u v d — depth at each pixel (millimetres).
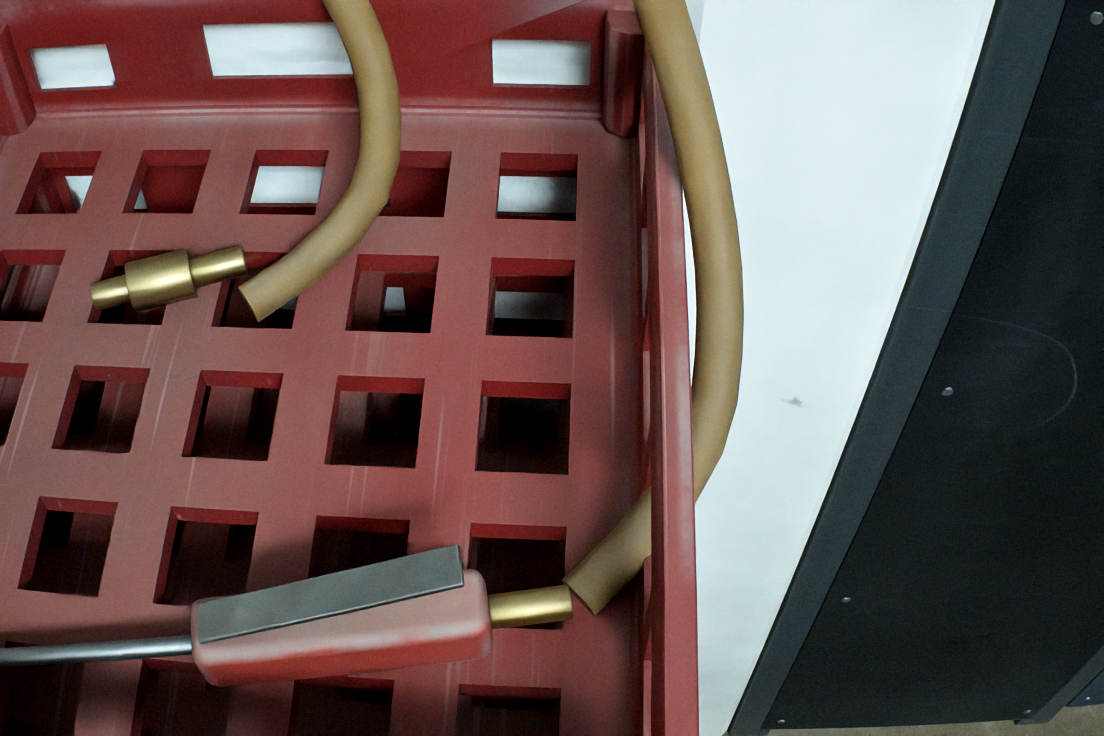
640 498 475
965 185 690
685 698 362
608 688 455
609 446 517
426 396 531
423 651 444
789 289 767
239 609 431
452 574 419
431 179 678
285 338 548
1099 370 829
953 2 577
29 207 612
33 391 530
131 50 599
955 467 940
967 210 707
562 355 544
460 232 584
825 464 934
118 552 485
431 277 701
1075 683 1343
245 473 508
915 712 1397
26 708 543
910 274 768
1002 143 661
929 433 901
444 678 457
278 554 486
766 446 915
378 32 556
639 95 596
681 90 455
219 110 633
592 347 546
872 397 869
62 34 589
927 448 918
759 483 959
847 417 881
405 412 861
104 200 598
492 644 465
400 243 580
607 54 584
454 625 438
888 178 683
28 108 623
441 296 562
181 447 515
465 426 522
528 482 507
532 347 546
